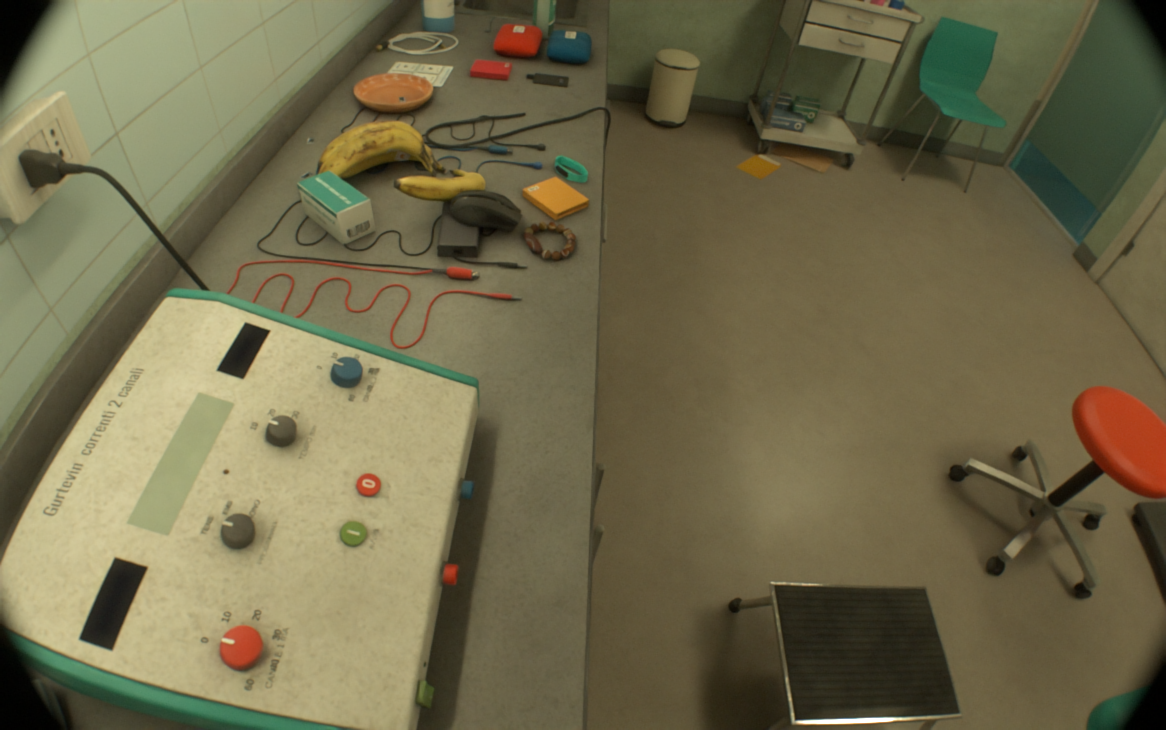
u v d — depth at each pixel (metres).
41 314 0.511
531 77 1.271
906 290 2.425
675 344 2.021
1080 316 2.495
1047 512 1.544
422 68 1.246
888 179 3.153
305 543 0.411
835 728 1.224
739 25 3.045
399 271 0.773
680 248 2.425
